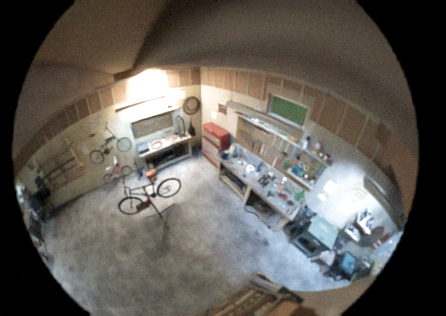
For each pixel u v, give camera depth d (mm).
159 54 377
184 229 2546
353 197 1177
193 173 4011
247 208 3032
